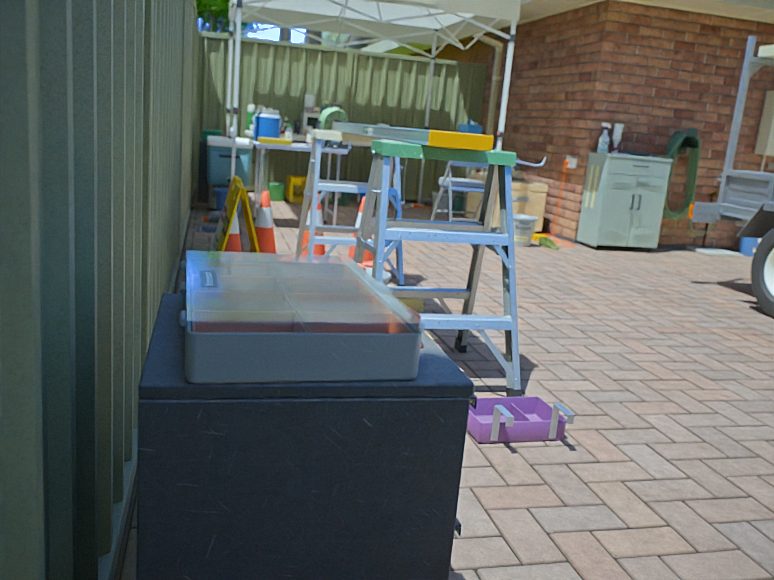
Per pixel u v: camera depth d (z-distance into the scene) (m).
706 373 3.094
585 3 6.643
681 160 6.824
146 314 1.942
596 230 6.405
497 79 8.620
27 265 0.668
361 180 8.986
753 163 7.021
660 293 4.760
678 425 2.474
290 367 0.823
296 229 6.104
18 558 0.723
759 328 4.013
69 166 0.838
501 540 1.672
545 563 1.604
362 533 0.898
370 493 0.887
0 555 0.689
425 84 8.916
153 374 0.818
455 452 0.902
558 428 2.244
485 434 2.176
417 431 0.883
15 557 0.721
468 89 9.059
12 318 0.668
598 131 6.554
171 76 2.944
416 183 9.188
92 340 1.069
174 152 3.376
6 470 0.695
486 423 2.168
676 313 4.199
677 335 3.702
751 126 6.927
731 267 6.155
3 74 0.618
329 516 0.882
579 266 5.526
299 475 0.859
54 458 0.897
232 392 0.815
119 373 1.466
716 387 2.917
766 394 2.891
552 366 3.002
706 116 6.775
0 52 0.613
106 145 1.183
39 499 0.735
